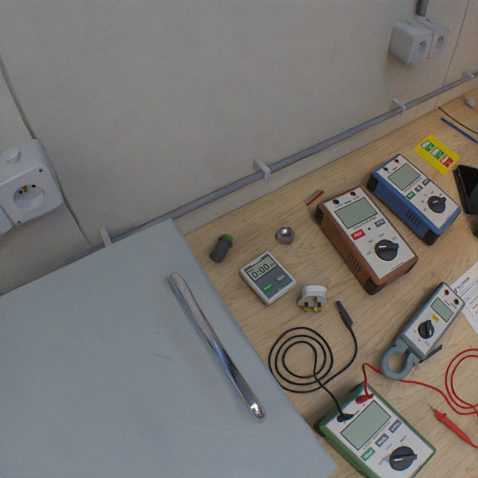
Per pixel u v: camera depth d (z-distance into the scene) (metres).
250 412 0.261
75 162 0.466
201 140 0.566
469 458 0.380
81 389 0.301
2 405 0.280
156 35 0.401
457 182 0.765
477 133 0.883
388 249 0.593
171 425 0.282
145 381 0.310
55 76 0.368
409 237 0.684
